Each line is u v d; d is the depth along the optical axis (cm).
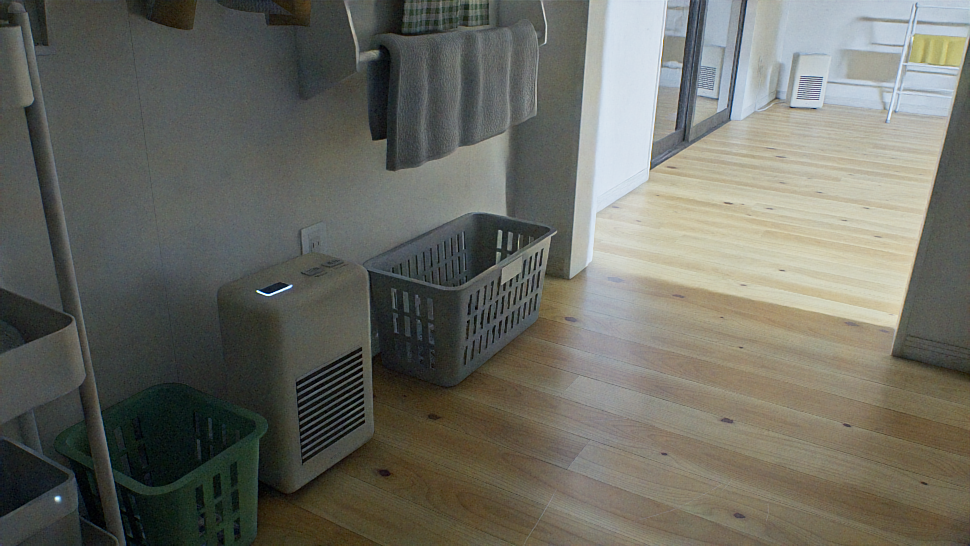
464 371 163.4
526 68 177.0
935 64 499.2
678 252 243.4
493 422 149.8
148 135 111.5
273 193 136.2
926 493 132.8
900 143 416.1
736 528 123.2
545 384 164.1
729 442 145.8
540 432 147.1
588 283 217.2
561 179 211.6
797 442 146.4
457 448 141.4
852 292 216.9
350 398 131.4
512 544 118.3
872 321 198.9
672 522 124.1
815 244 254.7
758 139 413.5
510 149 211.8
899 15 500.8
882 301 211.5
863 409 158.2
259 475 126.6
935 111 507.0
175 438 122.7
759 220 277.5
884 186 328.6
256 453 111.4
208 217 124.5
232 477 118.4
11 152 94.9
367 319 130.5
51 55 96.7
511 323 190.3
